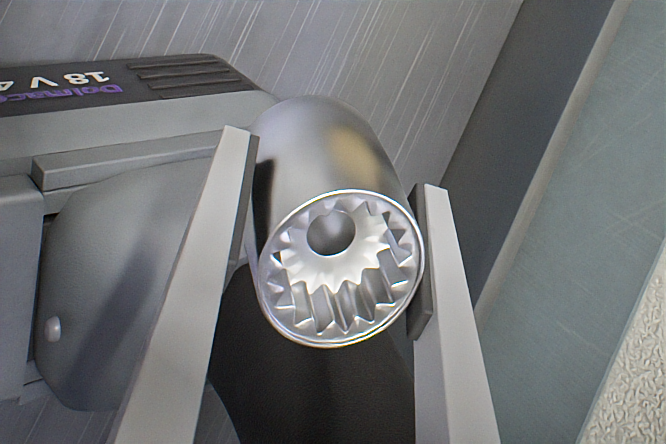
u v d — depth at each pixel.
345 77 0.390
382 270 0.171
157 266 0.247
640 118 0.415
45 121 0.270
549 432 0.401
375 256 0.176
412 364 0.421
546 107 0.413
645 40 0.425
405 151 0.424
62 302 0.249
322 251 0.174
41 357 0.257
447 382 0.147
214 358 0.243
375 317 0.164
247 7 0.352
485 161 0.427
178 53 0.341
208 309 0.139
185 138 0.283
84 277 0.245
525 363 0.418
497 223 0.412
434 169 0.439
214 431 0.404
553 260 0.423
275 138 0.181
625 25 0.435
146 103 0.292
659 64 0.416
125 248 0.246
